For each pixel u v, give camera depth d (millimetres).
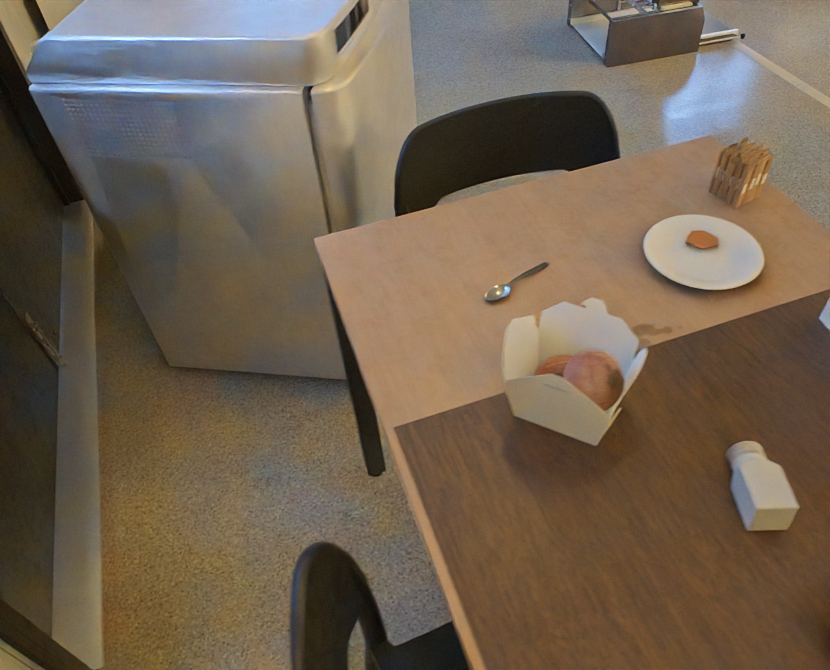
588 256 1102
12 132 2218
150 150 1388
